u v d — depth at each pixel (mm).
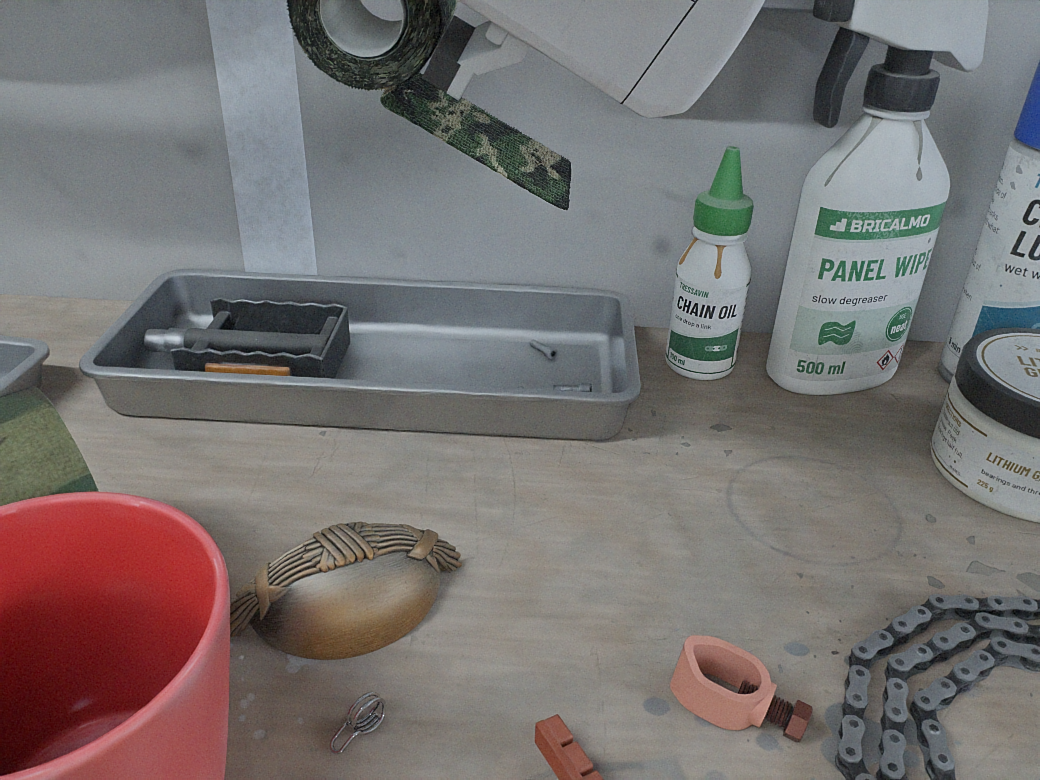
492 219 568
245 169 558
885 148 459
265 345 519
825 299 496
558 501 443
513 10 254
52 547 291
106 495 288
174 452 467
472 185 557
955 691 342
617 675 353
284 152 551
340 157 552
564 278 588
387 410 476
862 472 471
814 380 524
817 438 497
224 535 414
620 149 541
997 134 525
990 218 505
